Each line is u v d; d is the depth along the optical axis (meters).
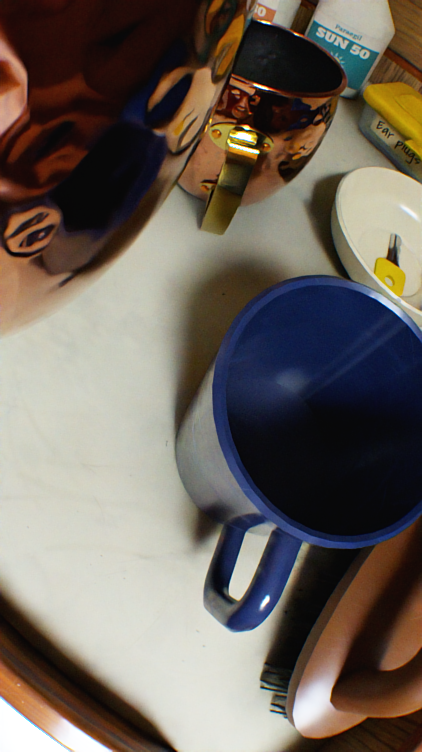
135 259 0.217
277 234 0.240
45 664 0.140
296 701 0.126
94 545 0.168
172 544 0.175
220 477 0.113
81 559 0.165
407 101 0.264
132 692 0.147
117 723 0.132
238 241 0.233
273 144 0.171
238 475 0.101
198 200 0.238
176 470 0.186
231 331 0.113
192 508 0.181
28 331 0.194
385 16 0.224
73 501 0.173
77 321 0.200
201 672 0.156
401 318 0.127
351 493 0.155
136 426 0.189
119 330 0.202
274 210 0.246
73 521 0.170
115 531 0.172
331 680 0.128
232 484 0.106
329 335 0.154
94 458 0.181
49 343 0.194
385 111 0.257
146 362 0.200
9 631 0.142
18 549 0.161
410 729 0.117
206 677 0.155
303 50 0.183
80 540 0.168
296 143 0.175
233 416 0.193
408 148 0.265
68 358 0.193
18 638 0.143
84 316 0.201
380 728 0.131
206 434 0.116
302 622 0.161
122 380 0.195
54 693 0.120
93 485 0.177
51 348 0.193
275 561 0.105
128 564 0.168
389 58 0.308
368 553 0.154
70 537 0.167
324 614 0.146
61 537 0.167
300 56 0.189
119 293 0.209
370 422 0.161
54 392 0.187
